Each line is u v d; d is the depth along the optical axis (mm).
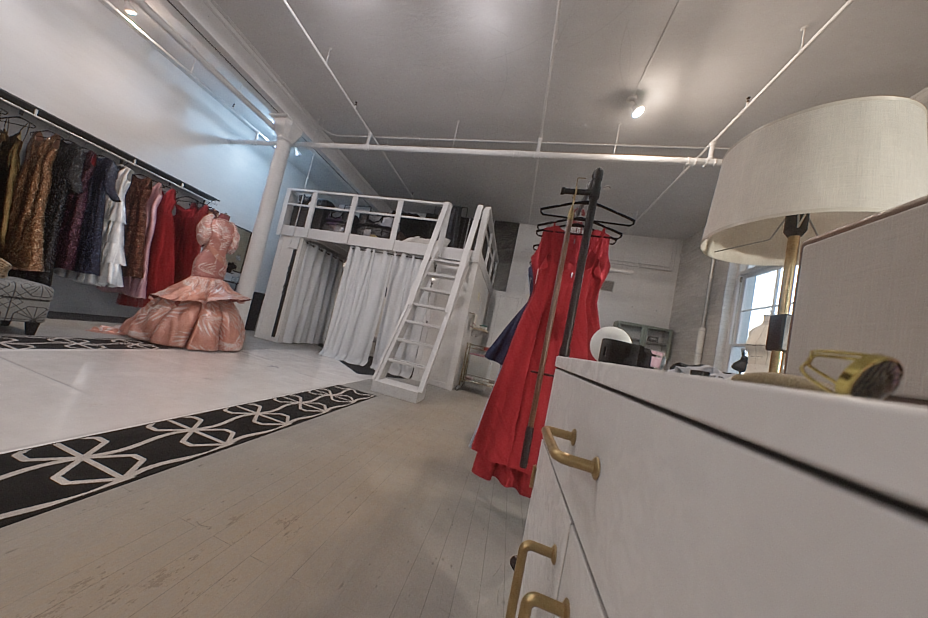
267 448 1642
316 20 3436
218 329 3711
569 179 5375
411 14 3139
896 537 70
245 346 4497
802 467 104
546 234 1633
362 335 5073
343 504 1307
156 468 1265
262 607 803
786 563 93
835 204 633
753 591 102
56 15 3533
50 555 816
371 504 1351
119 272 4017
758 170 750
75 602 719
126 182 4055
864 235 258
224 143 5620
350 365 4823
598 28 2887
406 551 1116
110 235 3961
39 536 863
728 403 129
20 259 3287
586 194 1268
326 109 4934
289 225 5867
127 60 4173
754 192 744
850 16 2408
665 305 6639
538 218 7175
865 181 621
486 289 6460
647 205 5645
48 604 703
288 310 5668
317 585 901
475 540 1263
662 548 155
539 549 350
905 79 2751
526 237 7600
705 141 3916
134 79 4278
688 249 6402
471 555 1169
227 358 3490
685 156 4245
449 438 2445
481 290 5714
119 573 809
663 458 171
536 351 1500
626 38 2920
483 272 5413
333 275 6686
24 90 3423
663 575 150
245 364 3394
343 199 8708
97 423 1515
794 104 3194
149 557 872
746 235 968
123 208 4047
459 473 1854
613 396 266
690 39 2810
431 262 4660
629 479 206
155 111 4569
